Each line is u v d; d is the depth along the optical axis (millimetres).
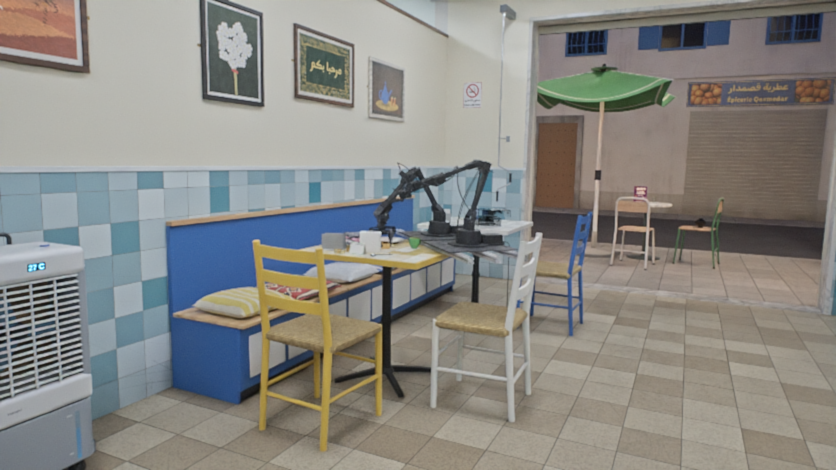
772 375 3301
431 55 5565
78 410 2083
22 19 2180
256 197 3452
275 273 2367
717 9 4984
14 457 1891
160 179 2816
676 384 3137
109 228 2585
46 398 1973
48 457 1995
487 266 5958
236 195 3298
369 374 3114
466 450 2376
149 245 2785
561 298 5080
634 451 2395
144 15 2670
